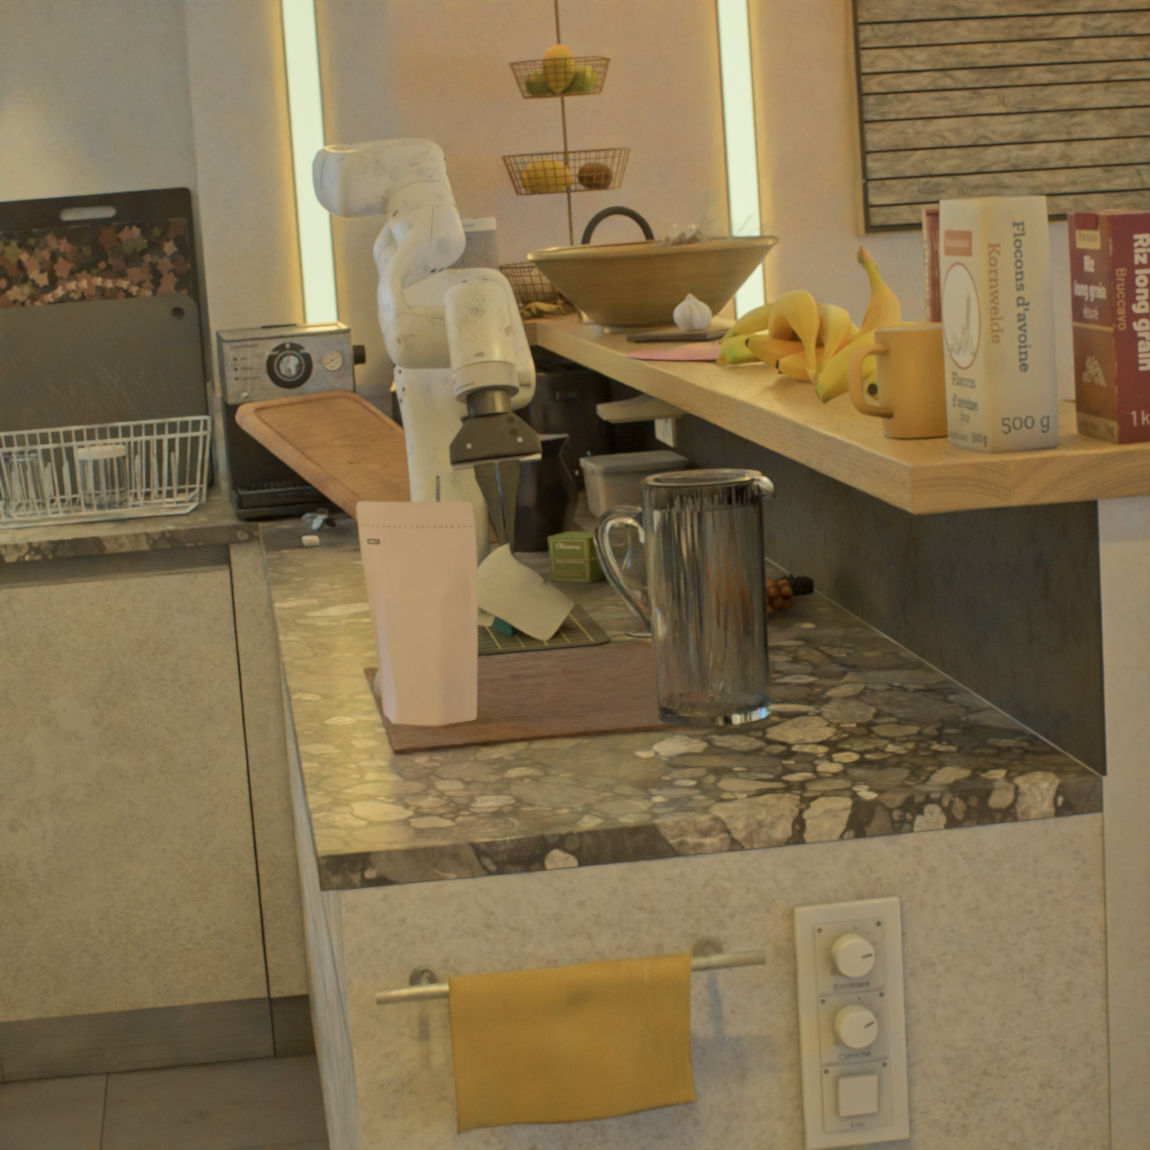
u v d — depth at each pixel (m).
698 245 3.774
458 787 2.274
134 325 4.657
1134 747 2.153
